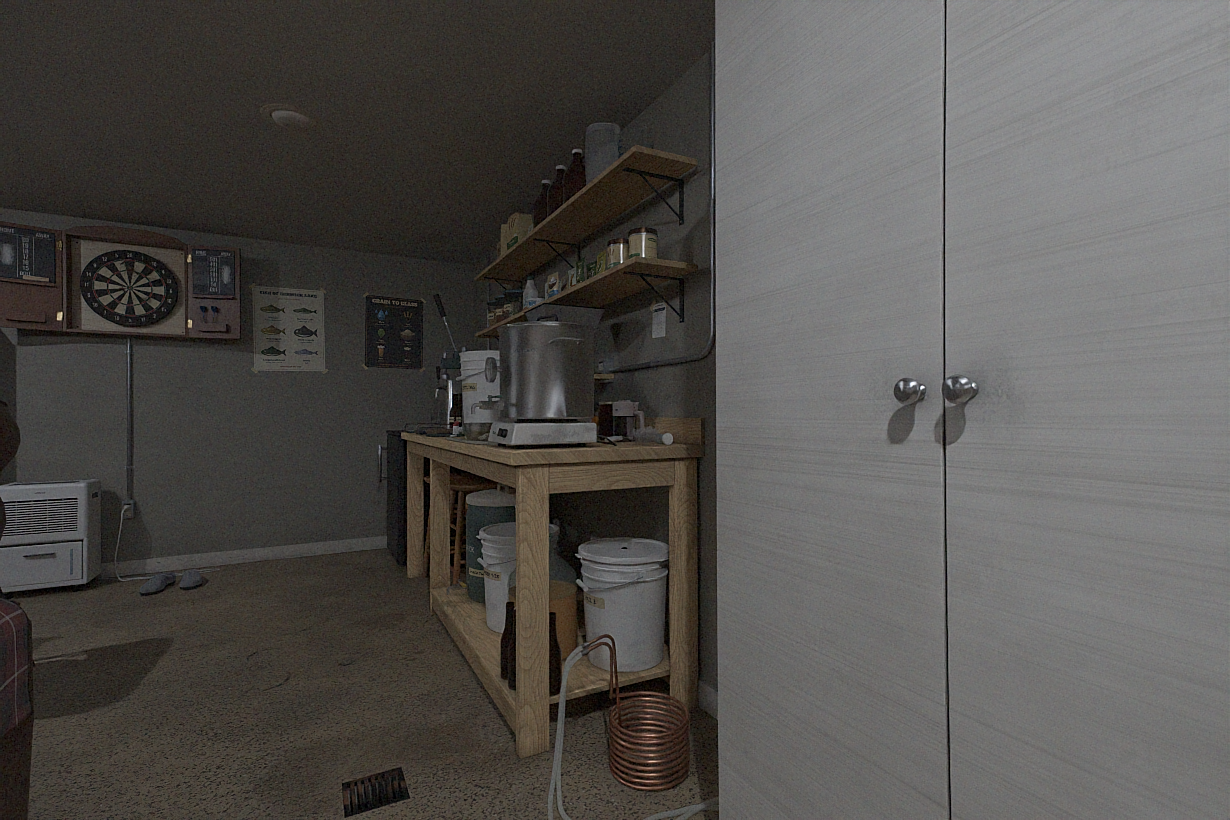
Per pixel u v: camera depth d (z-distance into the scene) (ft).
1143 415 1.812
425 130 7.912
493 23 5.772
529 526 5.423
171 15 5.699
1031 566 2.085
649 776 4.885
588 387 5.906
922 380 2.444
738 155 3.478
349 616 9.211
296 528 13.101
